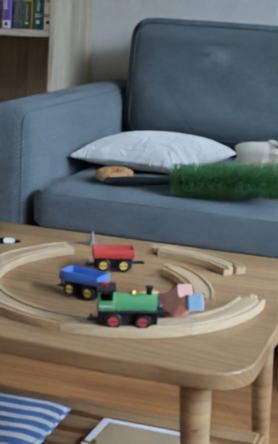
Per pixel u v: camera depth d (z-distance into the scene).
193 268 1.580
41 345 1.219
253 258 1.656
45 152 2.357
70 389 2.189
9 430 1.579
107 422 1.628
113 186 2.280
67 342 1.228
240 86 2.675
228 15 2.938
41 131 2.330
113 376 2.276
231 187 2.150
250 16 2.916
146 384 2.238
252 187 2.141
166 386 2.232
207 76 2.706
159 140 2.490
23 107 2.284
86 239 1.728
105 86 2.796
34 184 2.331
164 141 2.485
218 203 2.180
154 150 2.417
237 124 2.686
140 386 2.225
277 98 2.653
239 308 1.354
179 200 2.197
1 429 1.582
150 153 2.410
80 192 2.261
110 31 3.076
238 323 1.326
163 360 1.184
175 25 2.766
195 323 1.287
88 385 2.216
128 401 2.140
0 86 3.233
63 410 1.677
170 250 1.638
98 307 1.247
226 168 2.146
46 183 2.388
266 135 2.671
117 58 3.087
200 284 1.455
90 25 3.074
